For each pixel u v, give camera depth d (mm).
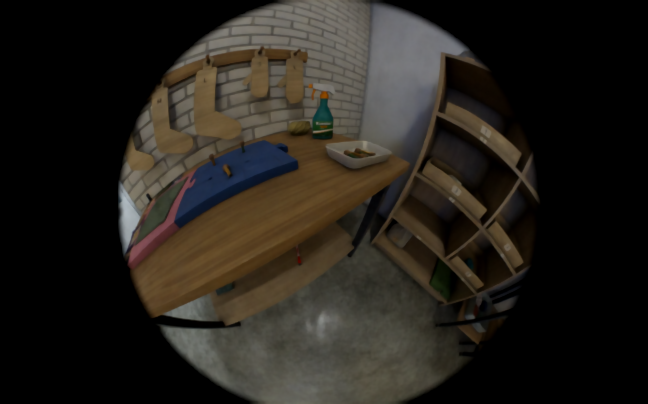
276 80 325
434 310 440
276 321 466
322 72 403
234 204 154
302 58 276
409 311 498
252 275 524
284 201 165
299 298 605
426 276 594
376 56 353
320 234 766
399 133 657
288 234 128
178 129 148
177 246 78
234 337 281
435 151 508
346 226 1041
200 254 87
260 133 475
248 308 382
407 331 384
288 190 183
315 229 156
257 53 143
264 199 166
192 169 281
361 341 393
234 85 222
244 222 133
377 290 651
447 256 395
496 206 143
